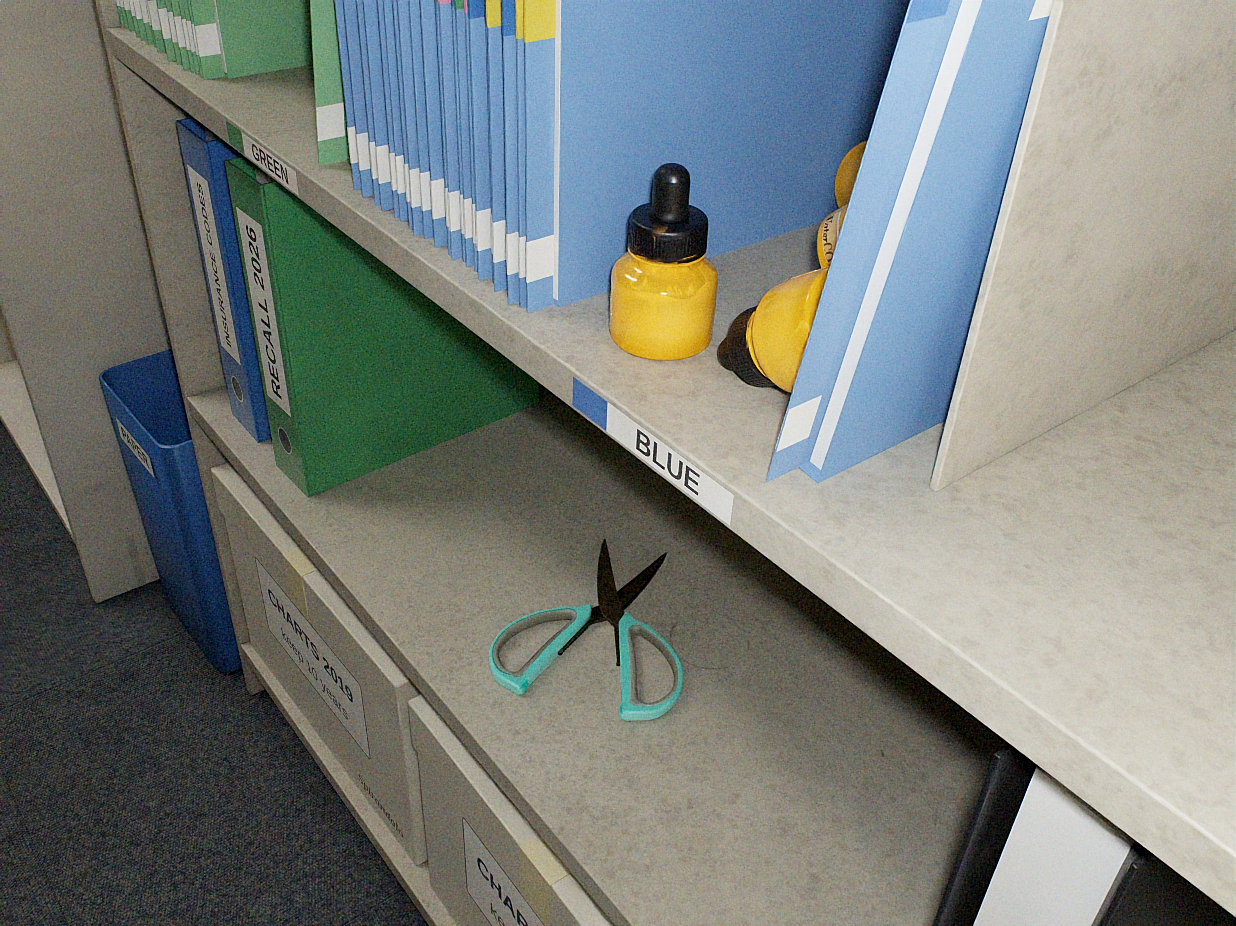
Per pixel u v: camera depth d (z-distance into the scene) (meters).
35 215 1.235
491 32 0.510
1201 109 0.438
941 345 0.454
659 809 0.764
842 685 0.861
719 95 0.572
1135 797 0.348
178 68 0.857
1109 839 0.422
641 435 0.498
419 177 0.613
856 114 0.644
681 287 0.515
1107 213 0.433
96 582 1.511
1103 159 0.410
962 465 0.463
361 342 0.977
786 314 0.458
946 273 0.419
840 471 0.469
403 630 0.891
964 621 0.400
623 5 0.508
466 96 0.555
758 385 0.508
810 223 0.667
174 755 1.329
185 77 0.841
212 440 1.121
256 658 1.336
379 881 1.206
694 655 0.880
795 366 0.461
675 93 0.553
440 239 0.624
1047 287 0.432
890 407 0.460
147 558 1.542
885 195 0.383
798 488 0.459
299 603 1.105
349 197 0.676
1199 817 0.336
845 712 0.839
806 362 0.419
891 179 0.379
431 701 0.855
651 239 0.508
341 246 0.918
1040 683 0.377
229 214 0.955
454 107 0.568
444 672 0.857
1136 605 0.410
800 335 0.451
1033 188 0.390
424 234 0.632
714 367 0.533
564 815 0.757
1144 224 0.457
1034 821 0.451
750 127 0.596
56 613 1.511
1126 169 0.425
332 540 0.975
